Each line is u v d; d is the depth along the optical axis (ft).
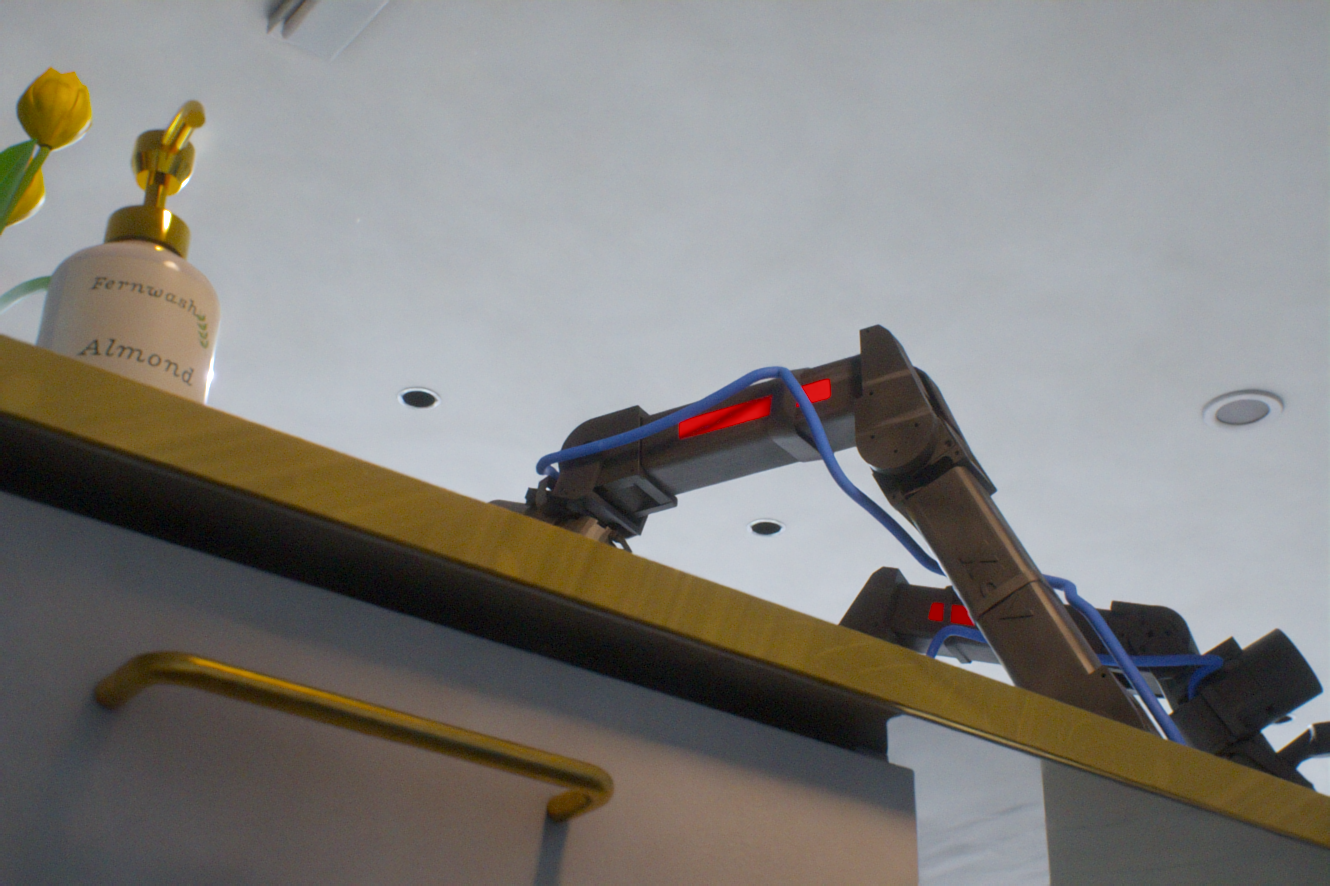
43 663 1.862
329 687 2.044
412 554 2.105
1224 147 10.368
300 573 2.152
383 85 10.090
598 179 10.742
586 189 10.824
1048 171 10.584
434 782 2.076
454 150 10.548
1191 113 10.130
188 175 2.617
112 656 1.908
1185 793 2.733
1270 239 11.080
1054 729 2.615
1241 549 14.488
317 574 2.153
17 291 3.458
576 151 10.530
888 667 2.466
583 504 4.771
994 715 2.553
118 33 9.788
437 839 2.050
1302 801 2.895
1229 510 13.954
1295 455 13.237
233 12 9.632
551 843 2.136
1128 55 9.751
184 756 1.913
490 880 2.070
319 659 2.050
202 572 2.006
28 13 9.674
